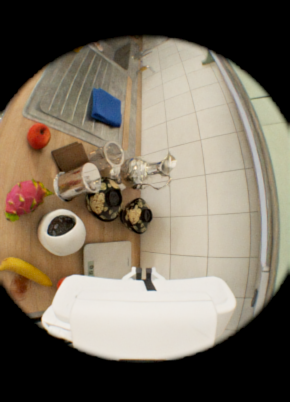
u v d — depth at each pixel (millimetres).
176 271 548
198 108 578
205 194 527
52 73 352
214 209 500
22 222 302
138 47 866
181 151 608
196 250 516
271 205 210
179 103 641
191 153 580
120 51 840
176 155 620
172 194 609
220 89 516
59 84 388
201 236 514
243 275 397
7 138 270
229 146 487
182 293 59
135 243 644
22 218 303
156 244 620
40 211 346
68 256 395
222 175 496
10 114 267
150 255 629
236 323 359
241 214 440
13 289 244
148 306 50
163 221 617
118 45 835
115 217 465
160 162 467
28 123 316
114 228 557
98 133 534
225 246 456
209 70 550
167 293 59
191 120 594
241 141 460
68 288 142
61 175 357
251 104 203
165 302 52
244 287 384
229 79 273
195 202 546
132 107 716
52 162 382
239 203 448
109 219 432
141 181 496
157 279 184
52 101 373
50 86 361
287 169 159
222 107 510
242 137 457
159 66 762
